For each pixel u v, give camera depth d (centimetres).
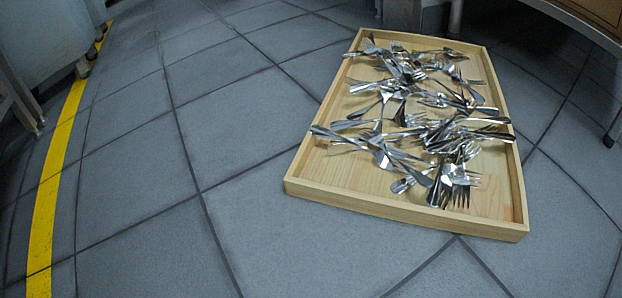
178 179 48.5
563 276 23.2
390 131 48.1
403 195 38.5
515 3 95.6
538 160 38.4
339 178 42.6
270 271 34.5
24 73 75.4
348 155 45.6
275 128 54.7
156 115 65.0
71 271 35.3
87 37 93.1
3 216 46.0
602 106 43.7
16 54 68.7
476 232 31.8
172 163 51.8
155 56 94.9
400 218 36.2
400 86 53.5
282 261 35.4
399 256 33.2
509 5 93.4
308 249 36.2
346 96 57.0
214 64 79.3
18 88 62.6
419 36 68.9
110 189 48.9
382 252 34.1
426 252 32.7
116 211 44.6
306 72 68.0
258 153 50.5
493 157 40.0
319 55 73.6
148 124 62.8
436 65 61.3
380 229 36.6
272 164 48.1
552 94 50.3
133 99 73.6
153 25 131.2
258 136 53.7
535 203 33.0
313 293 31.6
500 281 26.8
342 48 75.1
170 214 43.1
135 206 45.0
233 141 53.7
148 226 41.7
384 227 36.7
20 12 60.9
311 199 41.6
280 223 39.7
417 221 35.2
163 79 78.8
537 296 23.1
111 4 286.2
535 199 33.5
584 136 39.0
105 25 153.2
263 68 72.6
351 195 37.0
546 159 38.1
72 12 78.5
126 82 83.7
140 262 36.8
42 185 52.8
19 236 41.1
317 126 46.9
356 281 31.9
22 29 65.3
